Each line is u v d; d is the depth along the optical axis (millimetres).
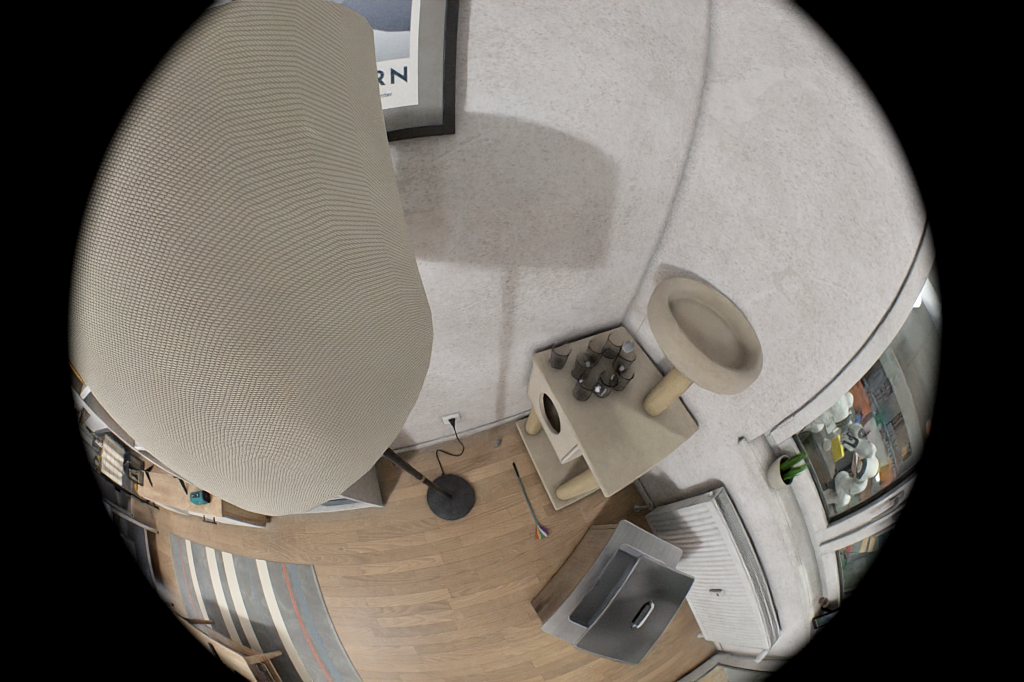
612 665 391
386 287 134
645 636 310
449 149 417
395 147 373
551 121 430
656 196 679
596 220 680
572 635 436
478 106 367
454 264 625
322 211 77
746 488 543
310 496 107
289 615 384
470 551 988
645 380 931
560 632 452
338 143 72
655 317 531
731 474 627
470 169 464
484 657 510
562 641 585
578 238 708
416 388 183
